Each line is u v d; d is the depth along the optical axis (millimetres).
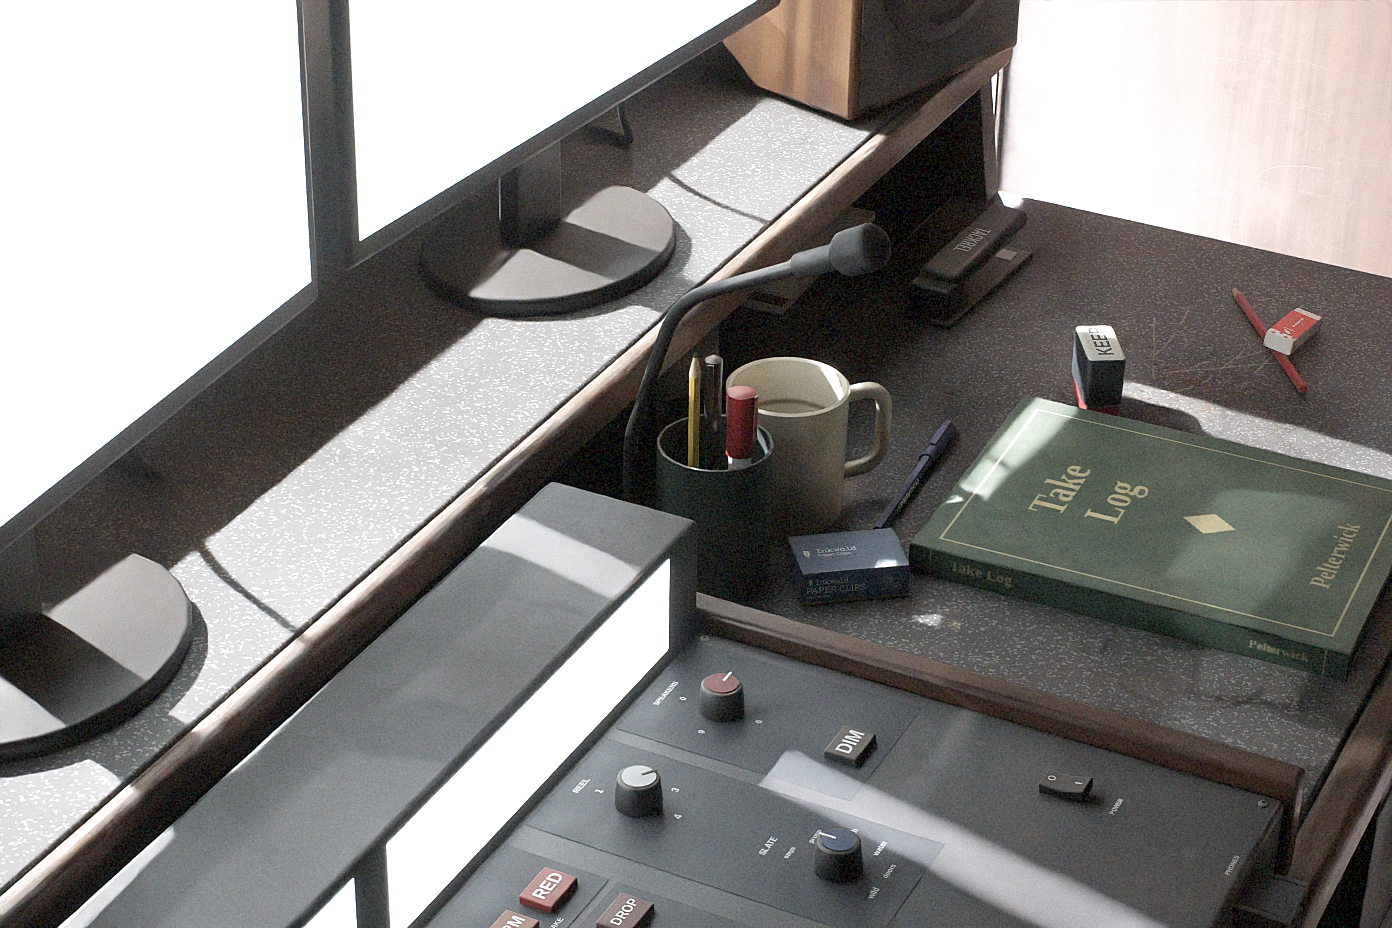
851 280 2246
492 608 1583
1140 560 1857
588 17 1845
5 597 1491
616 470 1985
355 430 1733
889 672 1656
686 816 1546
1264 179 3335
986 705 1634
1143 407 2076
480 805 1493
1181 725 1732
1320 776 1690
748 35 2174
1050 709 1619
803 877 1502
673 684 1654
